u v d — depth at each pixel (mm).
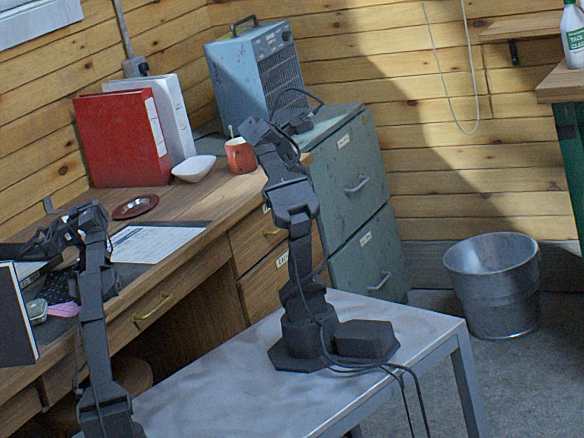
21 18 3189
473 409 2391
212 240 2746
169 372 3083
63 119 3311
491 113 3557
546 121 3470
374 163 3651
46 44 3293
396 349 2310
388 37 3674
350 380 2234
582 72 2842
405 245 3846
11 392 2138
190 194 3073
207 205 2942
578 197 2854
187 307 2987
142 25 3684
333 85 3829
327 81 3837
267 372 2348
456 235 3734
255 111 3497
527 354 3261
